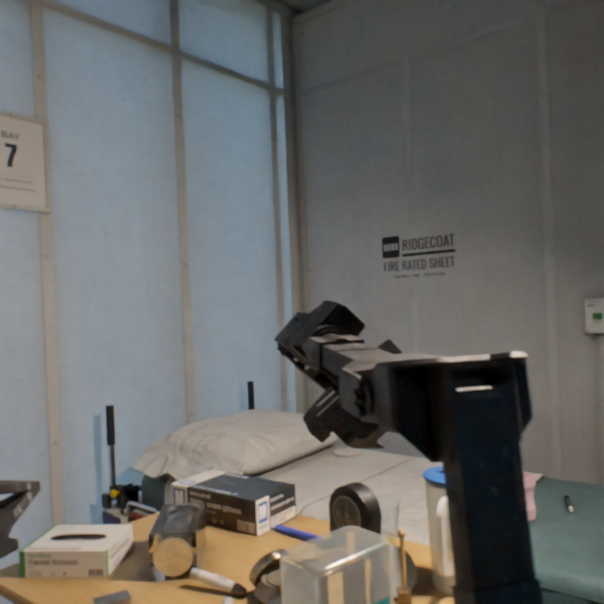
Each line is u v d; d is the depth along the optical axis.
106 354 2.178
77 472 2.077
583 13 2.178
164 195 2.399
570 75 2.213
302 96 3.009
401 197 2.673
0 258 1.895
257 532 1.140
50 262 2.019
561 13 2.226
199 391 2.512
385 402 0.356
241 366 2.708
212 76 2.617
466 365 0.367
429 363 0.337
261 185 2.842
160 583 0.959
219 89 2.648
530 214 2.319
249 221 2.773
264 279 2.841
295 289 3.010
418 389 0.353
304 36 2.989
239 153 2.735
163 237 2.390
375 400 0.381
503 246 2.391
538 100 2.287
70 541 1.034
